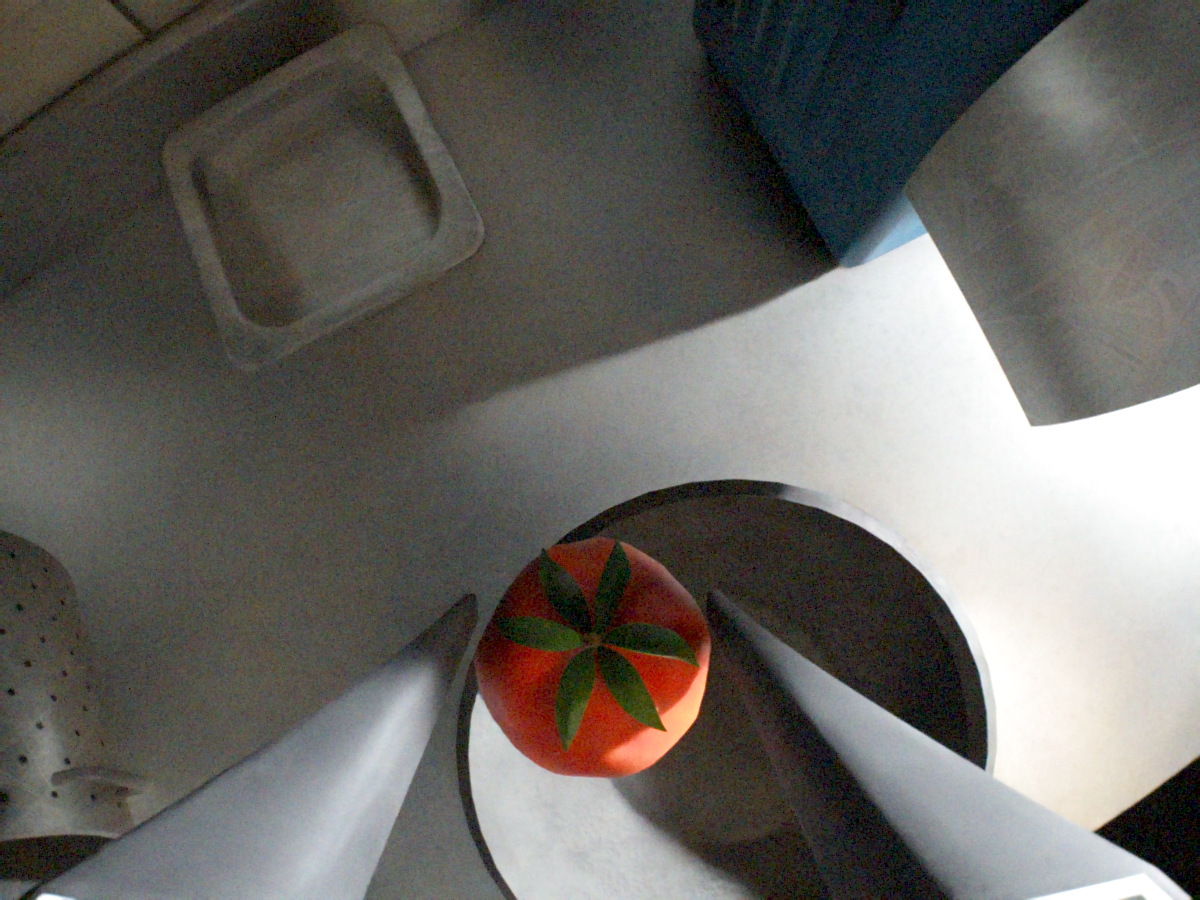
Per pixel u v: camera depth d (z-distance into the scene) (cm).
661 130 40.9
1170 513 36.4
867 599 32.4
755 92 35.9
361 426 40.1
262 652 39.0
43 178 35.7
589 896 30.9
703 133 40.7
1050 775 35.3
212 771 38.5
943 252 24.3
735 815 33.7
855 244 34.3
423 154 34.9
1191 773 114.2
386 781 8.5
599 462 39.0
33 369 42.2
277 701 38.7
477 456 39.5
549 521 38.8
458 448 39.6
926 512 37.5
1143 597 36.0
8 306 42.9
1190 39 13.2
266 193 41.7
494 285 40.5
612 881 31.9
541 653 14.0
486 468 39.4
